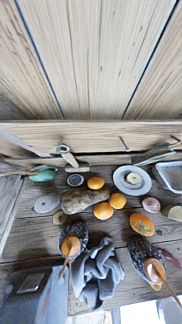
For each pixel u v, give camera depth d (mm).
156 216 303
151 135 159
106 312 619
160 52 91
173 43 85
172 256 243
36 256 236
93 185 295
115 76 109
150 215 304
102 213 250
